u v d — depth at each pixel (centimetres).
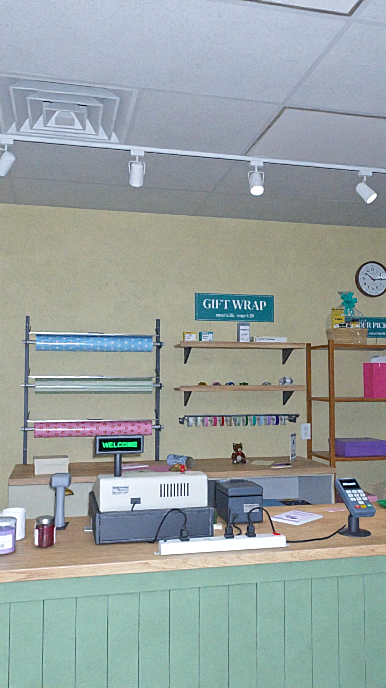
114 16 192.5
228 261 428.7
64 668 177.1
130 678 181.3
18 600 174.5
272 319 433.3
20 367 391.4
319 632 195.9
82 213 406.9
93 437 399.4
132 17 193.0
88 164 324.6
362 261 453.3
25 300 394.7
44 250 399.5
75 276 403.2
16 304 393.3
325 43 207.7
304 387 412.5
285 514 237.9
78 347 383.7
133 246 413.5
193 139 290.7
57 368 396.8
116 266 410.0
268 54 214.8
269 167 328.8
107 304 407.0
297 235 442.3
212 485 393.2
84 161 320.2
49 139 288.9
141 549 192.3
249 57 216.8
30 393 391.8
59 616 177.6
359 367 447.3
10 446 387.0
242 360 426.6
